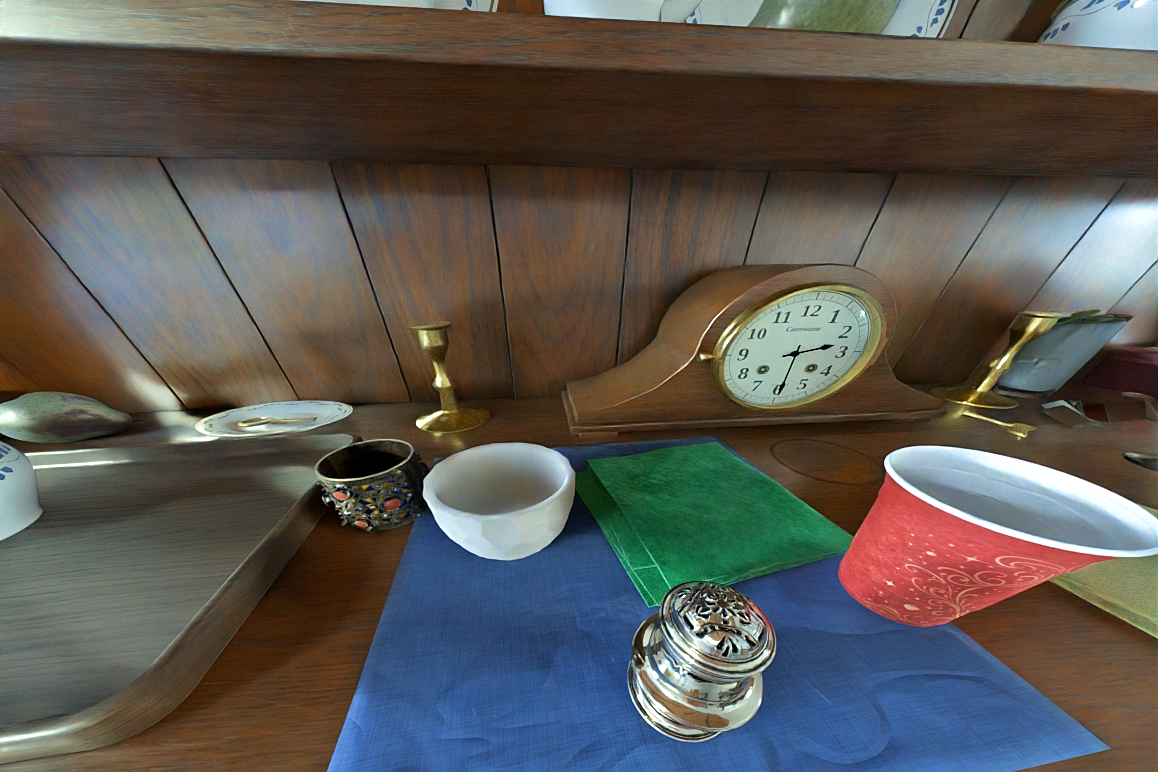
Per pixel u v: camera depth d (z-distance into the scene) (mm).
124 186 322
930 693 156
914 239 419
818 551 227
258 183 330
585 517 266
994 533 130
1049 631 183
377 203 348
